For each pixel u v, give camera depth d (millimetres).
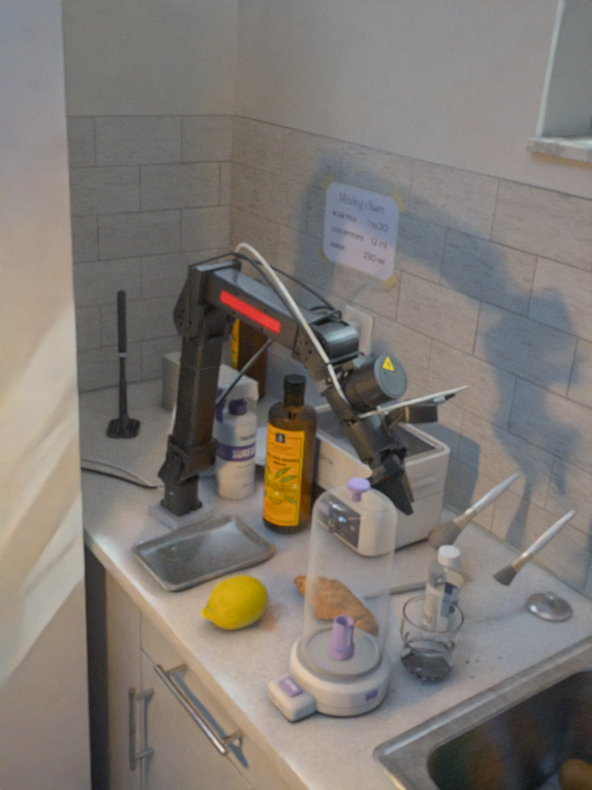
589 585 1422
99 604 1646
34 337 1266
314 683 1136
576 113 1394
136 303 2036
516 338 1451
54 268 1247
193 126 1962
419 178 1565
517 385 1467
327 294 1843
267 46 1870
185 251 2062
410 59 1542
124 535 1505
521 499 1507
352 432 1218
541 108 1345
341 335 1214
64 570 1439
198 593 1370
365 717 1152
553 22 1299
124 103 1862
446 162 1517
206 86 1955
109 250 1951
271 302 1268
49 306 1262
